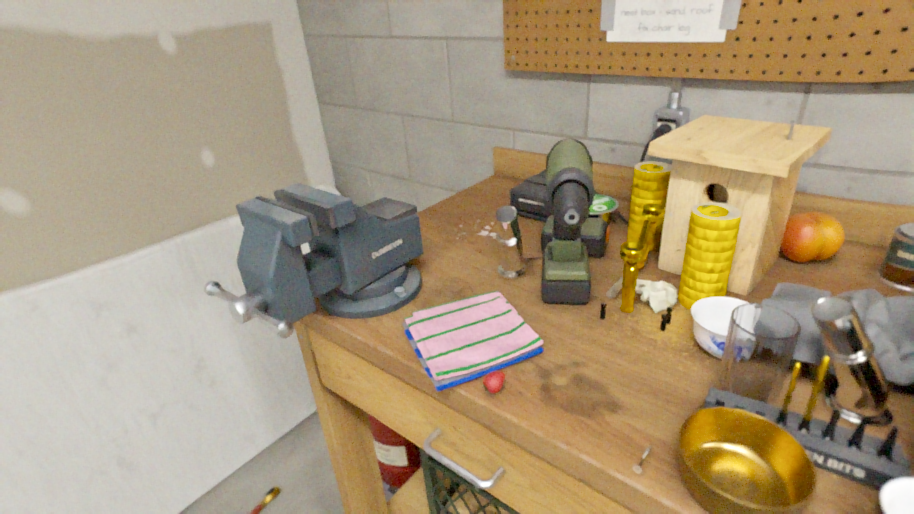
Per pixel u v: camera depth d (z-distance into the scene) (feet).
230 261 5.033
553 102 3.809
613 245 3.057
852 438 1.615
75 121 4.035
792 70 2.764
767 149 2.216
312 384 3.177
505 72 3.964
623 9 3.157
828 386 1.951
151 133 4.420
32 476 4.171
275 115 5.262
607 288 2.632
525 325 2.288
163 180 4.580
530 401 1.948
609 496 1.712
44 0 3.832
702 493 1.472
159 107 4.421
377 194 5.633
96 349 4.287
